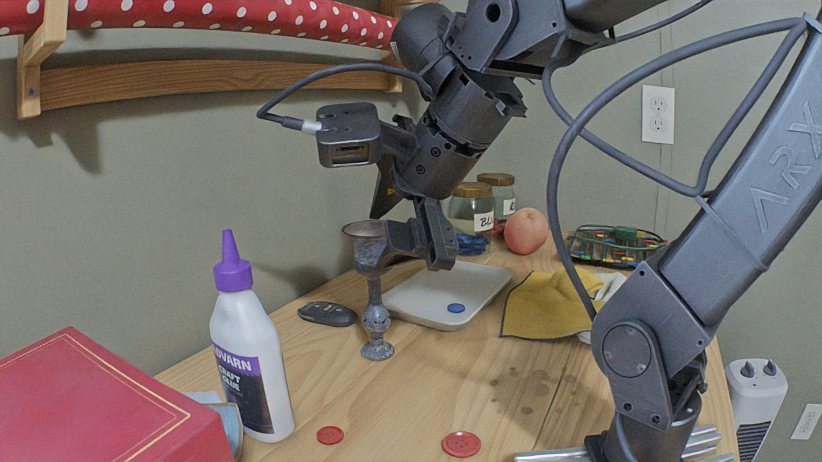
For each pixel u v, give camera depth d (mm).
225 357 312
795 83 126
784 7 529
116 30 330
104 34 320
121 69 335
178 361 451
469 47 270
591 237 789
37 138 281
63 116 302
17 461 114
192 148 444
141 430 156
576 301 502
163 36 381
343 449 326
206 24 340
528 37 240
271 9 386
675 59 148
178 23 314
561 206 906
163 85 382
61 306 319
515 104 307
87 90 308
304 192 620
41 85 265
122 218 376
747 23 592
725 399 324
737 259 168
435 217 356
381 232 459
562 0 218
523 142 913
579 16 219
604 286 600
